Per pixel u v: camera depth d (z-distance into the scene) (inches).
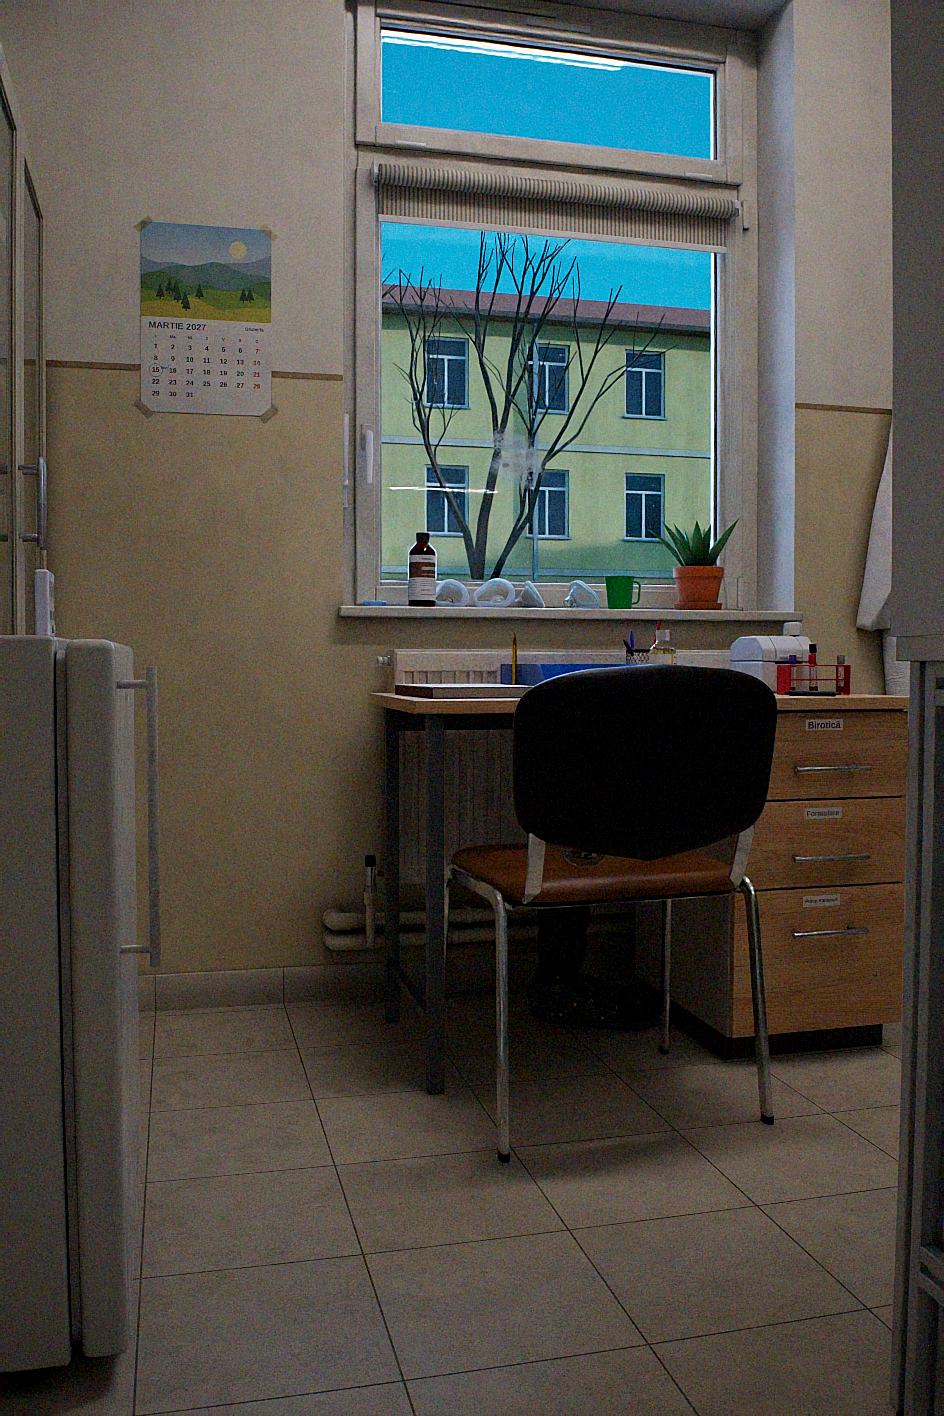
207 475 107.57
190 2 105.46
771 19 124.28
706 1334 55.45
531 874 75.85
